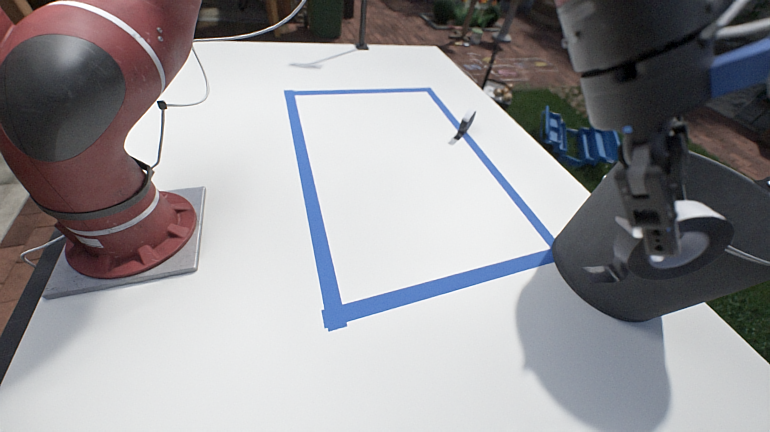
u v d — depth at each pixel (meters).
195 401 0.418
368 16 4.582
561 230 0.753
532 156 0.969
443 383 0.477
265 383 0.443
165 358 0.448
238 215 0.646
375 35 4.038
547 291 0.623
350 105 1.031
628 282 0.524
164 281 0.526
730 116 3.804
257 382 0.443
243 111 0.917
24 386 0.403
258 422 0.411
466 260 0.648
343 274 0.584
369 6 4.969
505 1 6.291
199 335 0.475
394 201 0.741
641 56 0.199
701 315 0.635
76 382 0.414
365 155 0.851
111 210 0.445
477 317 0.562
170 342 0.463
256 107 0.942
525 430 0.448
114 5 0.367
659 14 0.175
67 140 0.334
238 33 3.438
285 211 0.672
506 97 2.852
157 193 0.533
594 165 2.553
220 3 4.054
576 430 0.458
